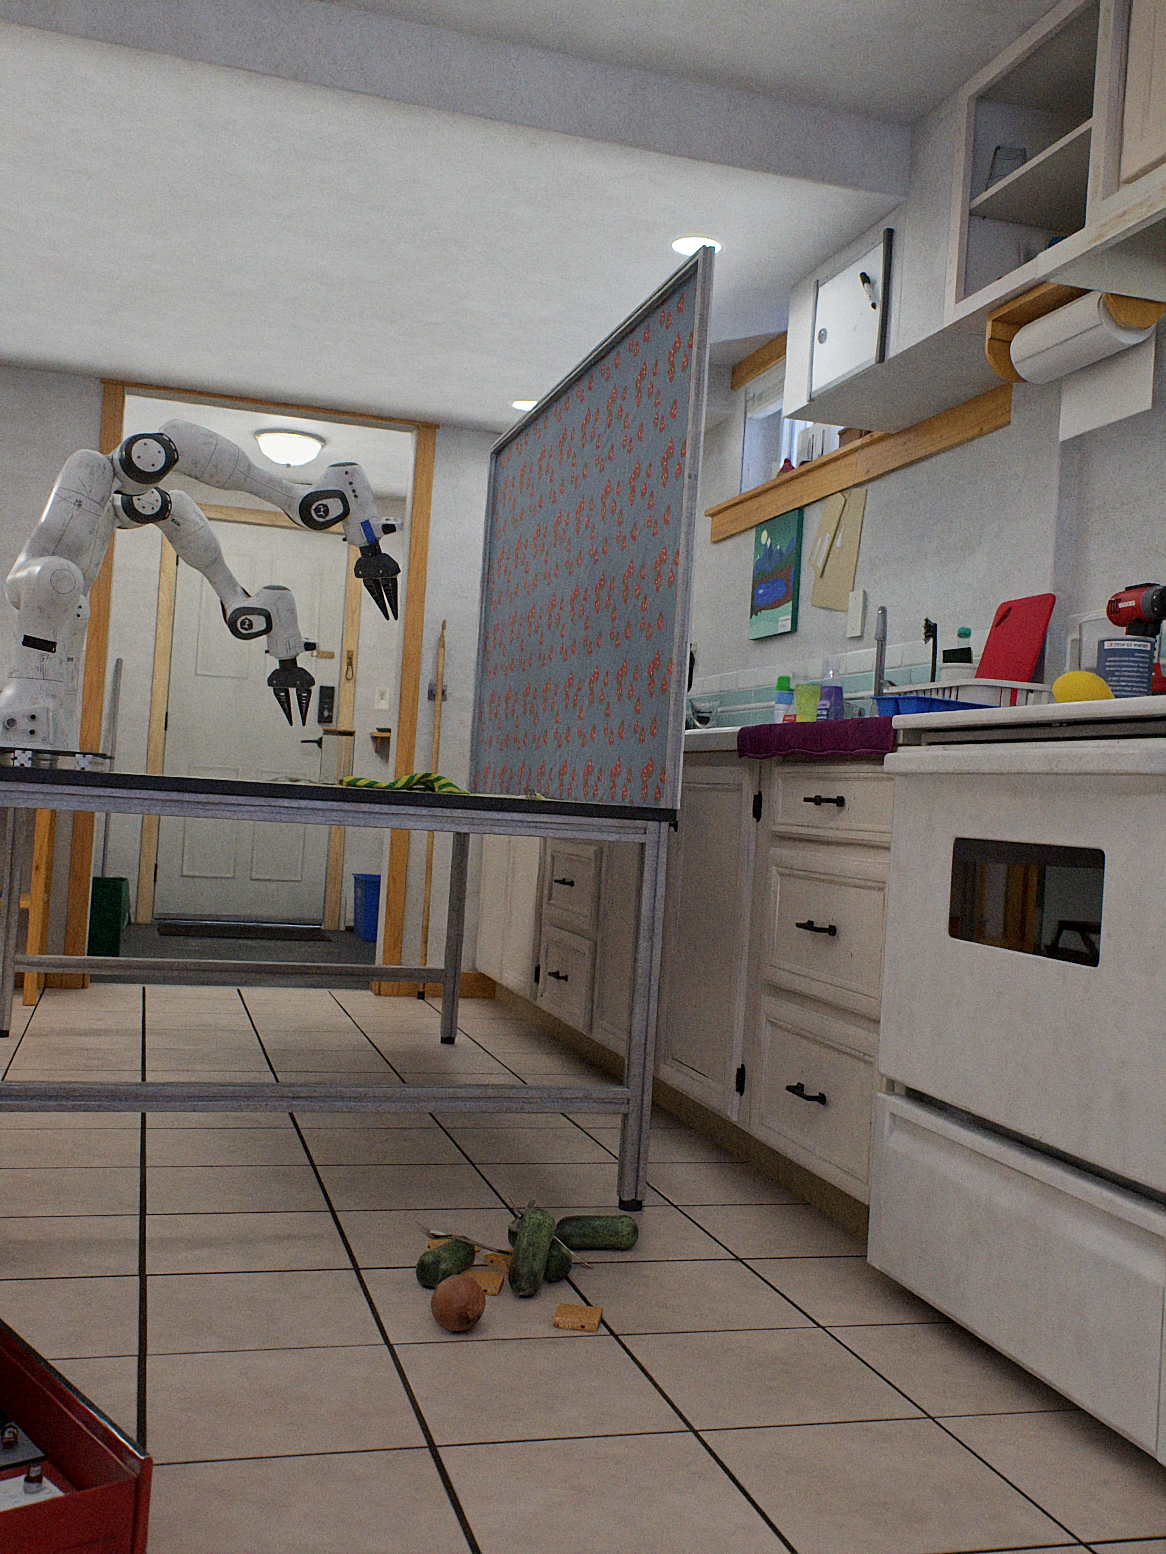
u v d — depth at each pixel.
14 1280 2.188
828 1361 2.069
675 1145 3.314
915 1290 2.248
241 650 7.552
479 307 4.103
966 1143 2.136
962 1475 1.740
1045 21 2.744
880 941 2.502
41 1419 1.551
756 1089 2.948
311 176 3.297
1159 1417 1.715
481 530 5.497
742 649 4.813
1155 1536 1.627
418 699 5.431
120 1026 4.394
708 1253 2.530
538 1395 1.887
